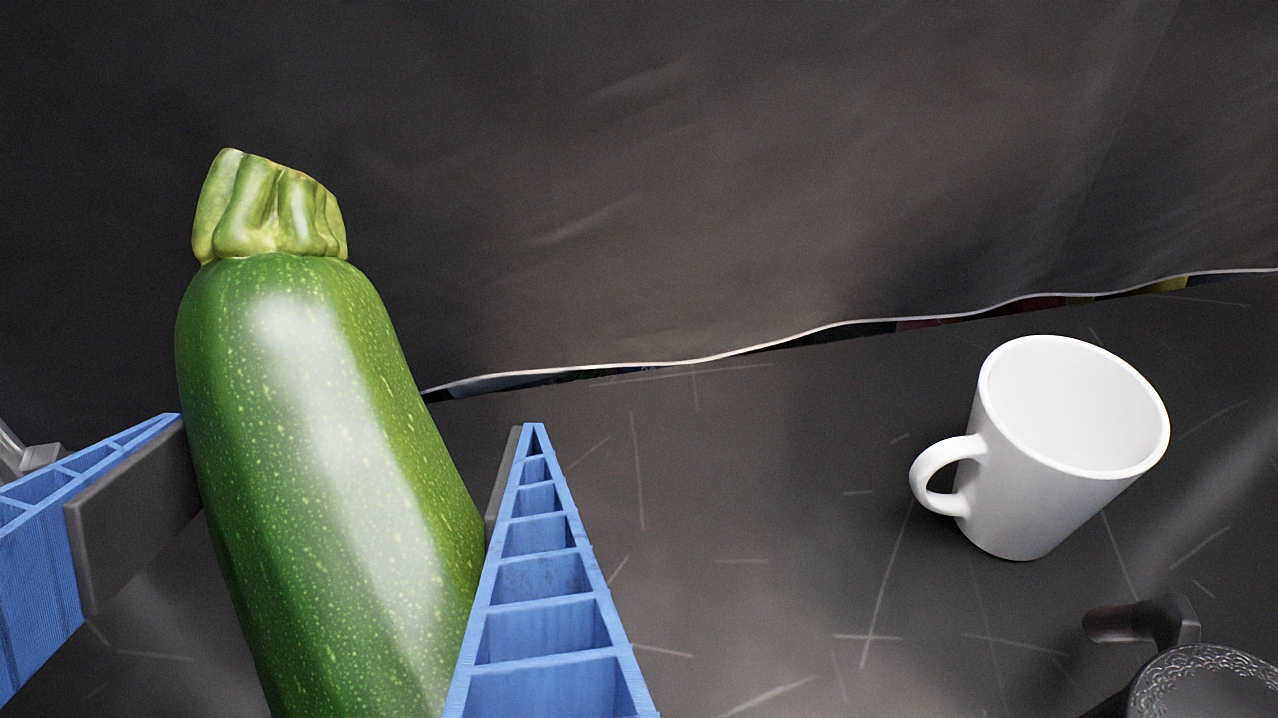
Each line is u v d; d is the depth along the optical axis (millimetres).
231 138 372
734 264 493
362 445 118
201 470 120
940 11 411
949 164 482
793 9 384
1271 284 606
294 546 112
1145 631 345
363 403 121
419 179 419
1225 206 562
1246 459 498
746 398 529
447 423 513
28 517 97
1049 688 404
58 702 395
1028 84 447
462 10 362
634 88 399
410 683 108
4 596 93
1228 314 584
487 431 509
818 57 407
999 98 452
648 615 430
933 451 405
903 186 491
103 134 361
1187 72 465
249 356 117
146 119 359
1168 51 455
